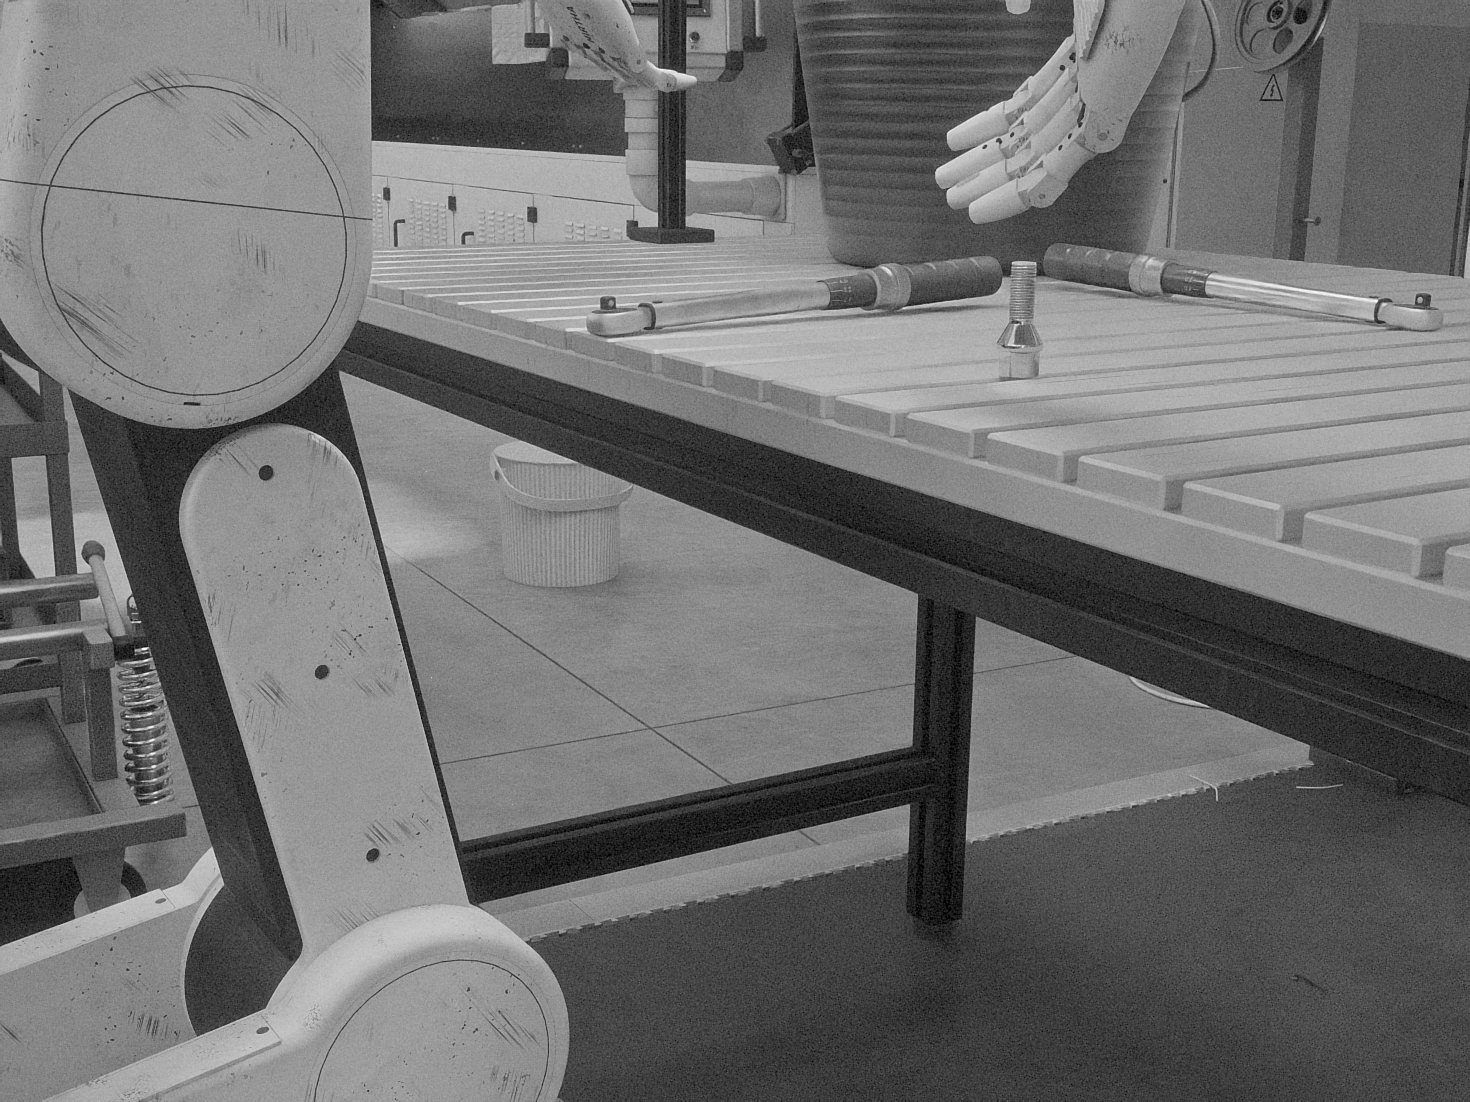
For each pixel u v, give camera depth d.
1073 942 2.000
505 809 2.375
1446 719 0.536
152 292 0.718
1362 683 0.562
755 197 4.792
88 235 0.699
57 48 0.679
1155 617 0.639
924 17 1.272
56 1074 0.936
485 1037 0.882
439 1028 0.866
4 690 2.391
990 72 1.271
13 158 0.681
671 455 0.938
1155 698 2.857
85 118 0.690
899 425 0.731
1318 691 0.569
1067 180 0.717
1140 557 0.612
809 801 1.869
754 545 3.837
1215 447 0.653
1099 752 2.612
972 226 1.318
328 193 0.749
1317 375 0.839
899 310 1.102
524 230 6.498
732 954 1.963
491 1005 0.880
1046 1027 1.813
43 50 0.677
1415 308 1.016
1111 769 2.545
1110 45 0.665
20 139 0.680
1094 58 0.673
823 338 0.957
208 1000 0.919
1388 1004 1.868
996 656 3.070
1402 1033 1.809
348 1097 0.846
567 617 3.278
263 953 0.889
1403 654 0.534
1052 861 2.216
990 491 0.679
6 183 0.683
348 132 0.749
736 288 1.223
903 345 0.931
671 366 0.885
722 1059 1.745
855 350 0.910
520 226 6.528
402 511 4.125
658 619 3.271
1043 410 0.731
